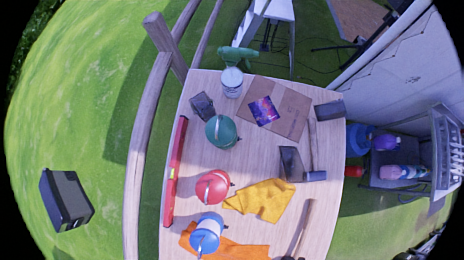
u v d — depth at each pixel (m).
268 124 0.573
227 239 0.467
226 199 0.501
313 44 1.594
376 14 1.964
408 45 0.306
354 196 1.168
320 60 1.534
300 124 0.570
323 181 0.520
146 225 1.124
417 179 0.960
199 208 0.504
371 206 1.122
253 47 1.564
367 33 1.722
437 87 0.368
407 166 0.868
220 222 0.441
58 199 0.722
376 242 0.985
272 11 0.714
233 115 0.586
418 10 0.159
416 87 0.492
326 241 0.454
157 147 1.311
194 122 0.581
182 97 0.606
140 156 0.544
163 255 0.445
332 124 0.575
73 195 0.957
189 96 0.607
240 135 0.568
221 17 1.681
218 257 0.450
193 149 0.556
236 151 0.554
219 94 0.607
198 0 0.783
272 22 1.084
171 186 0.474
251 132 0.570
